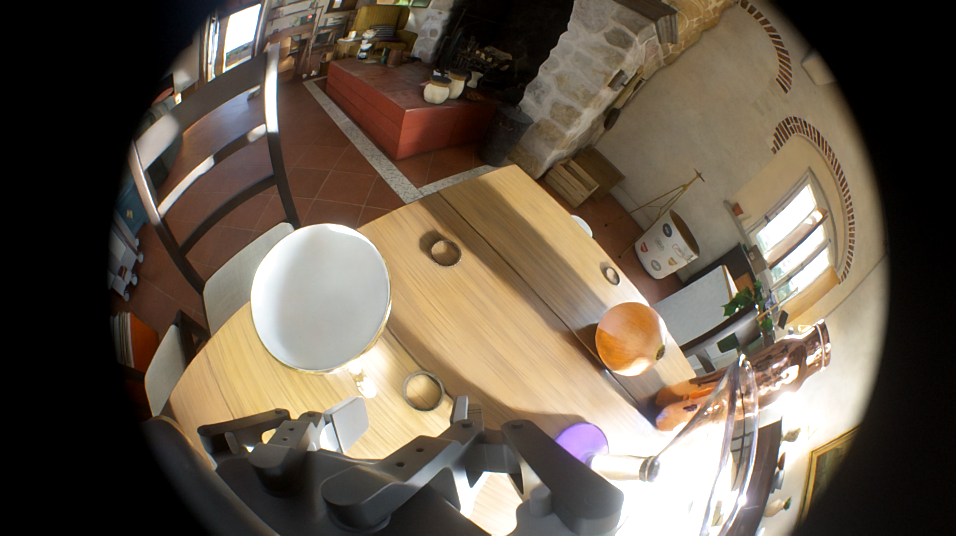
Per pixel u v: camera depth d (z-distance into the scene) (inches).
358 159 46.45
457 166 58.86
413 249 8.44
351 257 6.15
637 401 9.40
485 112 58.91
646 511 6.11
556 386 8.18
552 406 7.72
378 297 6.13
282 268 4.75
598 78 40.52
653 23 19.19
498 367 7.69
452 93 47.67
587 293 11.22
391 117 42.99
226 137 26.81
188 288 14.10
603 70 38.44
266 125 8.90
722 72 29.47
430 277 8.22
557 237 12.26
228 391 2.96
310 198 36.86
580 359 9.21
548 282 10.45
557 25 50.27
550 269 10.89
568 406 7.96
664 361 11.67
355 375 4.23
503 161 64.60
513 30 59.97
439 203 10.01
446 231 9.45
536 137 61.53
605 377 9.30
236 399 3.06
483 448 2.74
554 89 49.45
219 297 9.91
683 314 39.00
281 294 4.79
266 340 3.44
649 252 72.45
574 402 8.13
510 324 8.67
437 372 6.80
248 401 3.36
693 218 74.36
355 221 39.43
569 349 9.22
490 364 7.63
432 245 8.76
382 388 5.86
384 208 43.57
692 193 69.65
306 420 2.47
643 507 6.23
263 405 3.66
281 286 4.80
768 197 44.92
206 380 2.39
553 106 52.63
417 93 45.36
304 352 4.71
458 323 7.86
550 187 72.79
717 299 31.58
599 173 74.72
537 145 63.09
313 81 56.12
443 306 7.92
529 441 2.41
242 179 28.84
